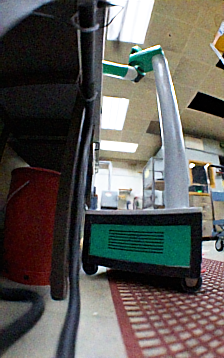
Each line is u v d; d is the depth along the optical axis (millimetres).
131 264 557
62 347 150
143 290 501
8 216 509
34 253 474
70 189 463
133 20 1474
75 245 467
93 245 669
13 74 589
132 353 170
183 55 1920
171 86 910
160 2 1105
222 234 1221
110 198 4902
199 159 3487
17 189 505
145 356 158
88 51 306
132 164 5961
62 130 992
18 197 511
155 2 1120
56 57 534
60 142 981
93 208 3060
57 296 374
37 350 145
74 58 546
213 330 192
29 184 522
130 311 343
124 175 5817
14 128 1008
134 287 534
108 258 612
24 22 337
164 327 251
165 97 877
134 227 599
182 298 404
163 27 1515
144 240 564
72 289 384
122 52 2042
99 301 401
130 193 5653
